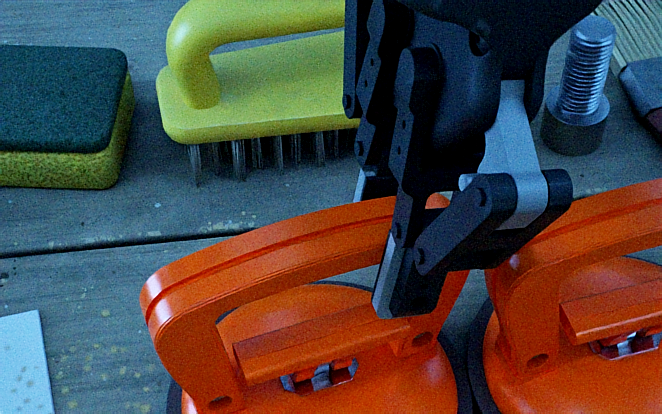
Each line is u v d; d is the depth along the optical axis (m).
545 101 0.555
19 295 0.476
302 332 0.396
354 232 0.370
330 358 0.394
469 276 0.486
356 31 0.371
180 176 0.520
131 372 0.453
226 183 0.518
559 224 0.377
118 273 0.484
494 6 0.278
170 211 0.506
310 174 0.522
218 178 0.520
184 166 0.524
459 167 0.339
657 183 0.385
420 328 0.415
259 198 0.512
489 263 0.338
